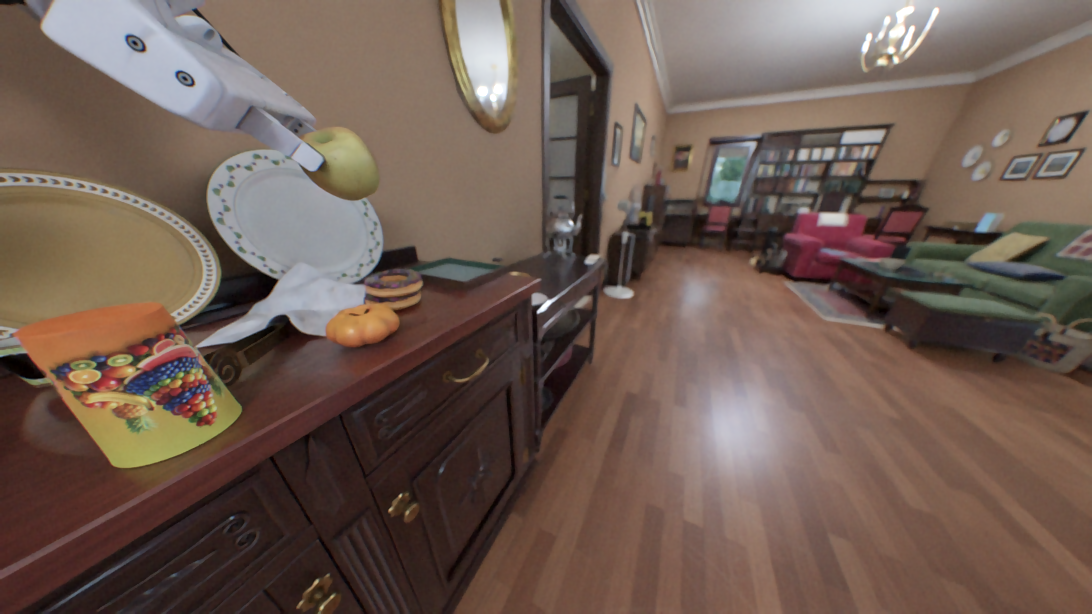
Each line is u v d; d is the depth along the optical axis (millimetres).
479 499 746
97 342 201
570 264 1505
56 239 393
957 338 2023
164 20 185
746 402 1584
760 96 5249
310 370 359
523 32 1249
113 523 200
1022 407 1570
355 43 686
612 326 2482
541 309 922
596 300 1705
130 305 238
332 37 644
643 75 3447
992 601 811
